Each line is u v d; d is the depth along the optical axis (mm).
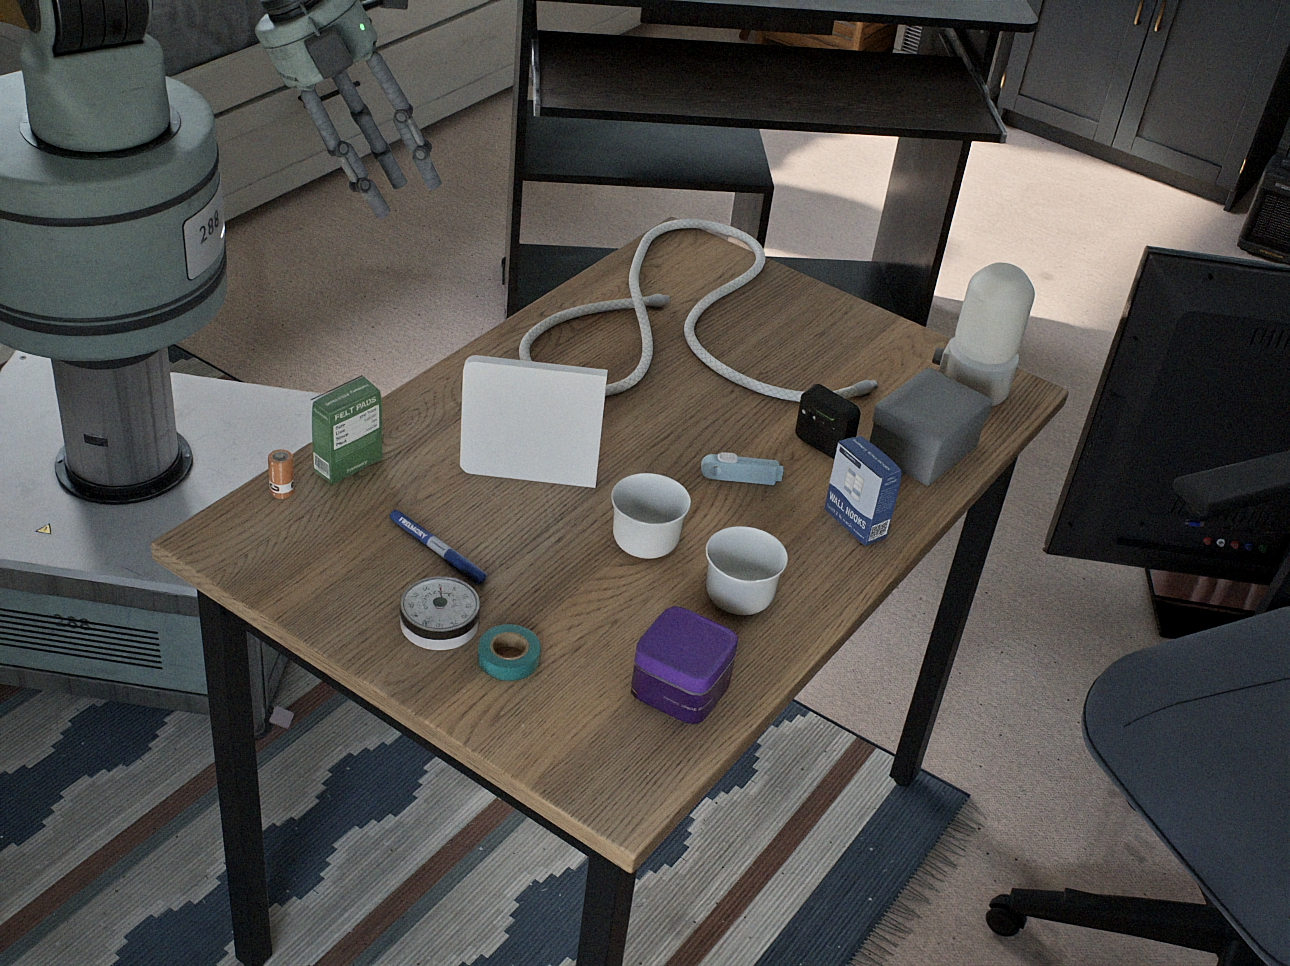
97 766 2332
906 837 2368
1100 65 4063
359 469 1748
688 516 1741
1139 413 2573
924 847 2356
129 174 1934
